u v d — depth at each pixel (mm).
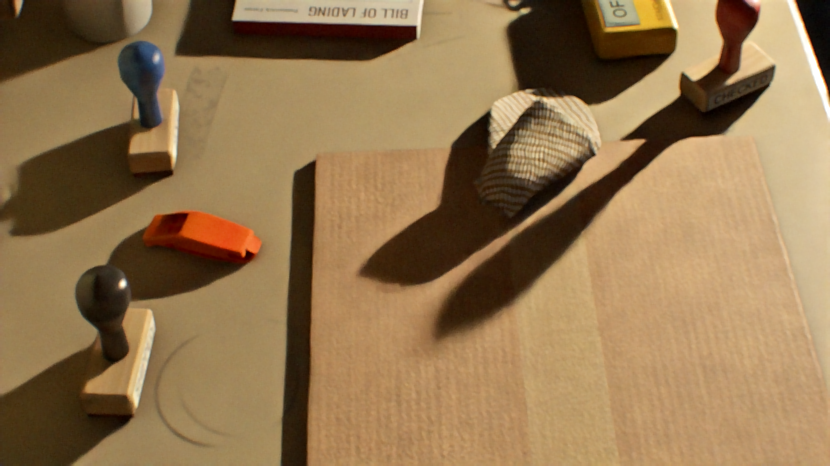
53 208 904
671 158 916
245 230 873
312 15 1019
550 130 892
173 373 807
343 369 800
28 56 1013
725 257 854
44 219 897
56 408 792
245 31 1023
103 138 950
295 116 961
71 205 905
